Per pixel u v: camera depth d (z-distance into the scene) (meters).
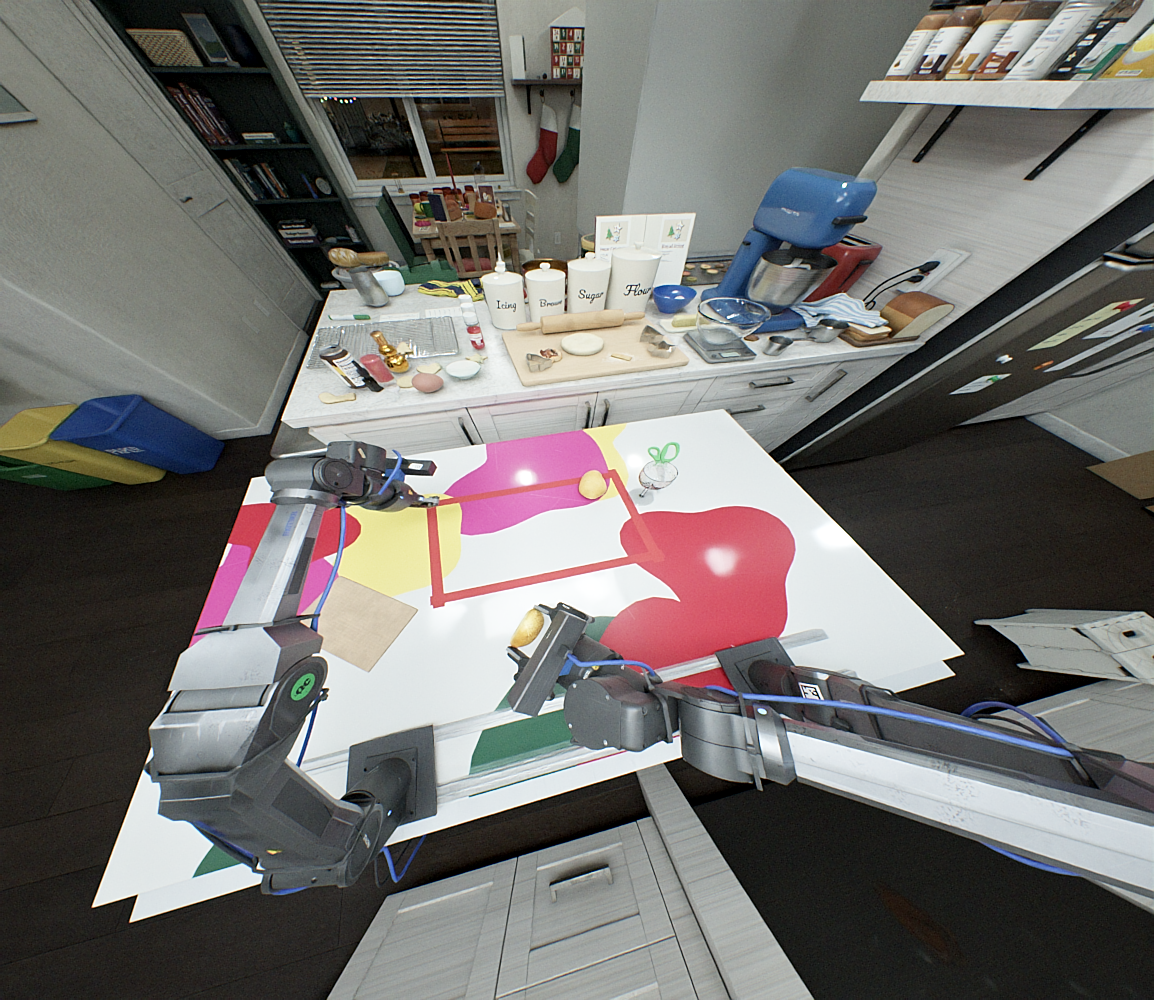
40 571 1.334
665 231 0.918
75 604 1.250
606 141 1.384
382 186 2.354
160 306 1.436
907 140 0.815
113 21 1.571
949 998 0.404
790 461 1.509
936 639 0.538
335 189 2.295
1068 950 0.425
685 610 0.567
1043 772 0.216
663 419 0.888
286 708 0.228
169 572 1.332
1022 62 0.524
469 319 0.760
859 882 0.562
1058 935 0.441
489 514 0.692
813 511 0.698
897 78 0.666
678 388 0.880
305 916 0.784
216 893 0.370
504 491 0.731
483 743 0.453
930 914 0.495
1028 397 1.537
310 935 0.766
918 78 0.635
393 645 0.531
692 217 0.902
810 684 0.372
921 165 0.800
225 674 0.221
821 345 0.873
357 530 0.667
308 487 0.294
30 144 1.135
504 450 0.812
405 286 1.121
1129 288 0.668
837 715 0.344
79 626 1.200
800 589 0.591
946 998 0.404
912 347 0.890
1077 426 1.785
